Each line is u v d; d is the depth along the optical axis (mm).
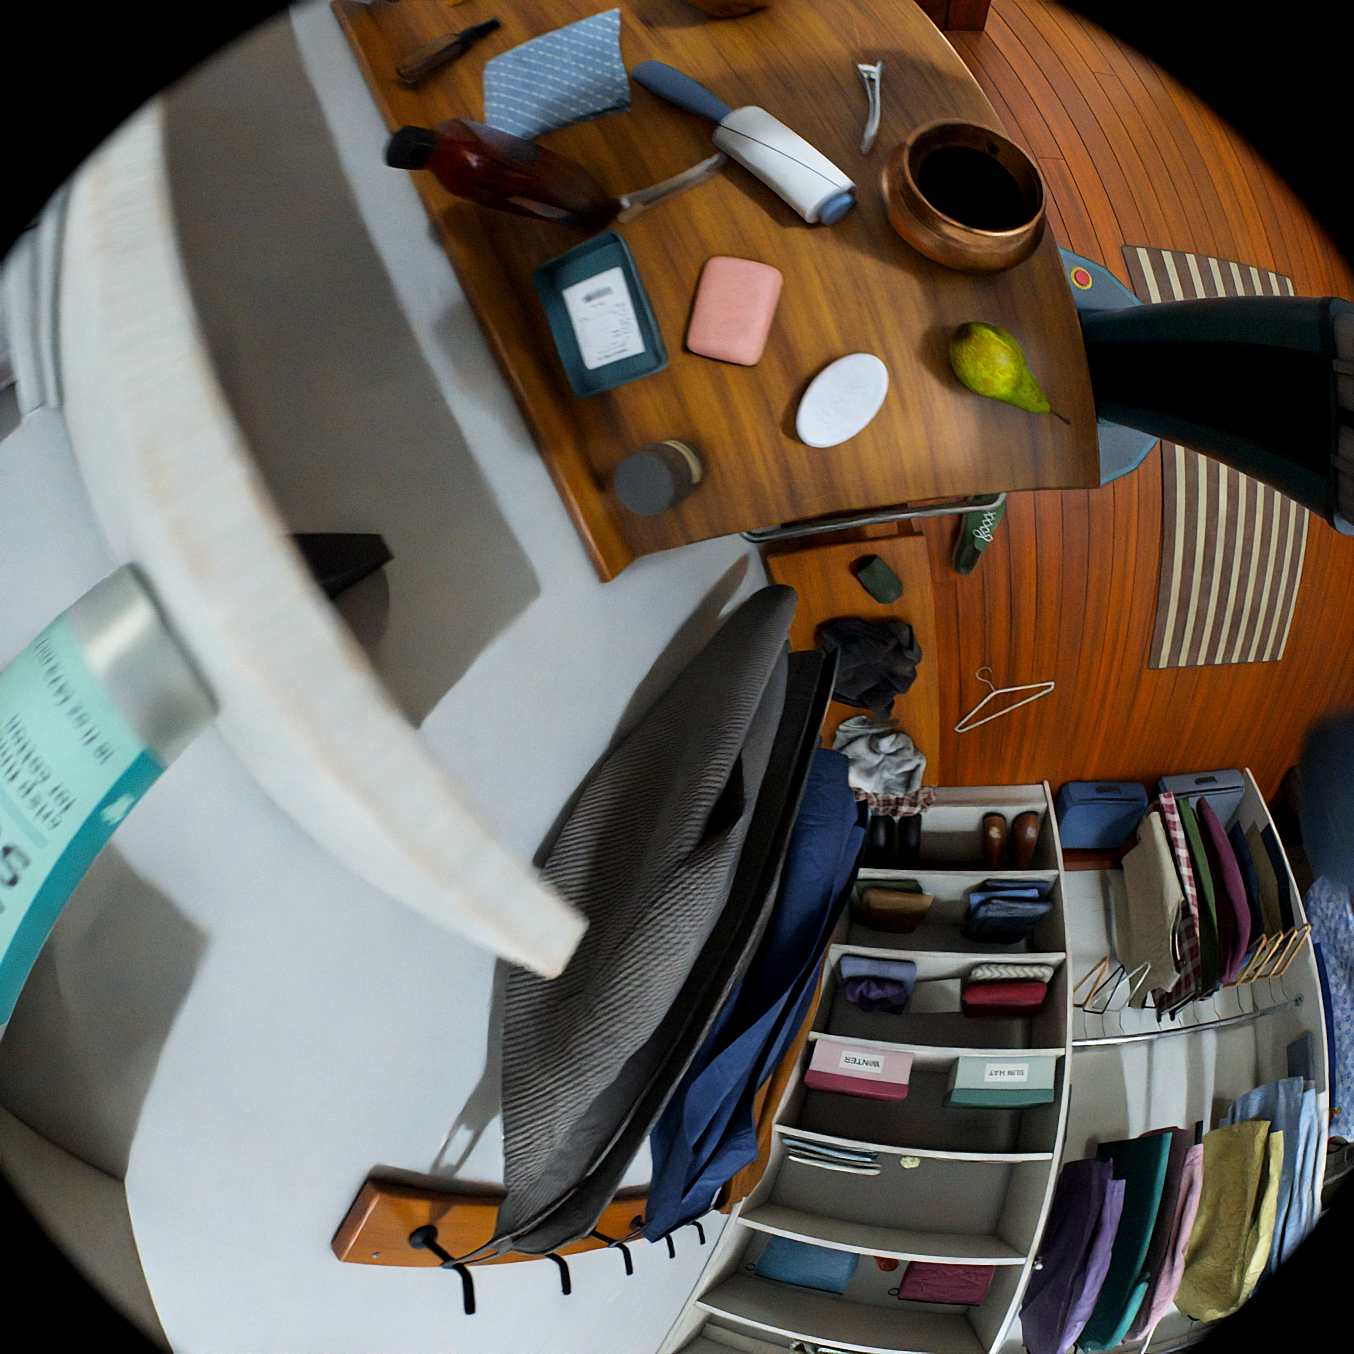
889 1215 740
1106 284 310
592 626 442
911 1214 713
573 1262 294
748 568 830
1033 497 850
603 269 271
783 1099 960
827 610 867
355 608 238
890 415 293
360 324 199
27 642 57
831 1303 513
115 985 81
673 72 96
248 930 162
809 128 132
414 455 264
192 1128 83
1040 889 1130
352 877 227
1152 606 823
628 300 286
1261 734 743
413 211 194
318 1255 96
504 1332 167
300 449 189
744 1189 498
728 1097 407
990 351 190
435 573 290
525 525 365
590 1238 308
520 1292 216
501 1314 181
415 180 173
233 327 119
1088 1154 567
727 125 128
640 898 295
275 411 167
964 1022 1174
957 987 1102
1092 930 1152
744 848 397
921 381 263
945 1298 335
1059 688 1138
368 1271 117
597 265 269
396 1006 235
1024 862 1312
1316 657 461
